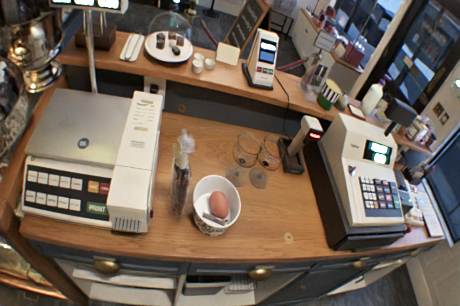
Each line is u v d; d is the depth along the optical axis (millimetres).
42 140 519
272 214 795
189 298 1273
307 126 807
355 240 736
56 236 510
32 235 485
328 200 825
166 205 683
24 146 519
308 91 994
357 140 817
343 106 992
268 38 800
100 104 657
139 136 627
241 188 813
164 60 717
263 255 699
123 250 567
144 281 917
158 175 729
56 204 512
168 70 747
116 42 748
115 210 510
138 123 650
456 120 1702
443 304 1606
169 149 800
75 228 544
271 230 758
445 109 1842
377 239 782
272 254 710
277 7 4042
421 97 2113
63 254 591
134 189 537
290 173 935
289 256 725
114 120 644
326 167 861
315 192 910
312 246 775
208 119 945
